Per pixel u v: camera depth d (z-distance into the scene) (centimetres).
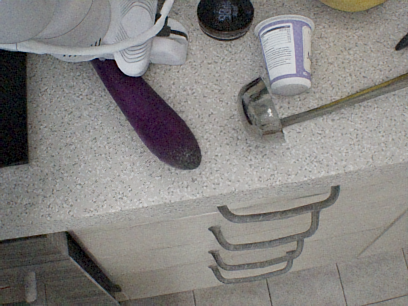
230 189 55.9
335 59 62.7
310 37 58.7
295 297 139.3
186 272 106.6
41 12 29.3
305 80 56.9
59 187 56.2
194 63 62.6
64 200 55.6
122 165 57.2
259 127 52.4
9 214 55.0
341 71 62.0
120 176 56.7
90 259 94.8
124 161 57.4
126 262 91.3
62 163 57.4
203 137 58.5
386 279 140.7
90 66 62.7
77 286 83.9
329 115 59.5
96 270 99.0
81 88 61.4
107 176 56.7
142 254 88.1
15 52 63.2
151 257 90.9
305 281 141.1
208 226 79.7
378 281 140.5
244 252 99.3
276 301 139.0
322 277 141.5
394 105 60.0
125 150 58.0
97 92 61.2
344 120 59.2
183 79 61.7
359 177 59.0
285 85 57.1
